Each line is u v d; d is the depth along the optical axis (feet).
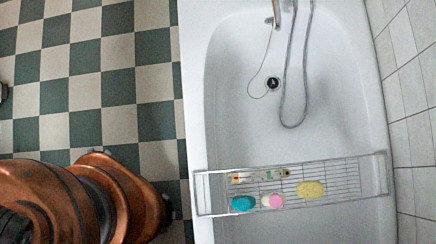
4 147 6.053
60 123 6.012
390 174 3.657
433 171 2.717
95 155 4.996
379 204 3.627
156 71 5.991
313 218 4.933
